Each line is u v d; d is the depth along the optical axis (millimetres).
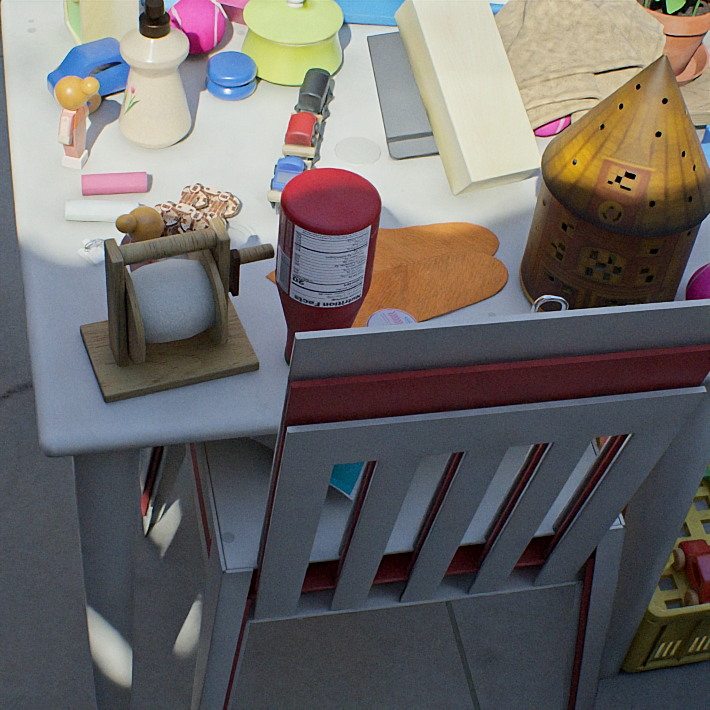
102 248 1417
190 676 1880
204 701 1524
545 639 1964
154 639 1912
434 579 1440
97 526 1411
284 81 1585
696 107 2111
